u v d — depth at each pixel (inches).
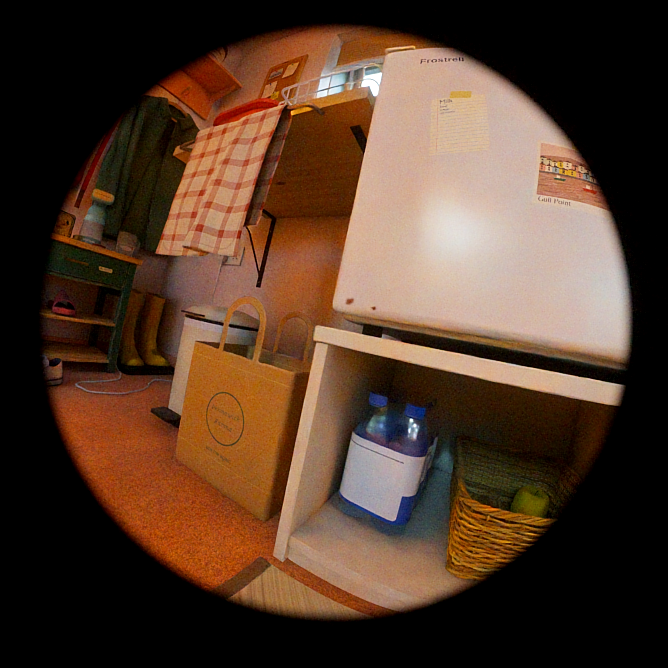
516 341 10.70
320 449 15.76
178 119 48.15
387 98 14.75
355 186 29.43
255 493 17.63
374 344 12.97
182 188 22.22
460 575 11.81
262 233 44.46
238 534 15.23
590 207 9.42
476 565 11.52
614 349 8.57
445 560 13.57
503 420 25.17
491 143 11.72
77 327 42.71
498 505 20.31
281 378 17.91
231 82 51.66
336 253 37.33
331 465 17.84
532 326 10.16
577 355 10.67
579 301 9.43
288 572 13.10
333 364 15.42
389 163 14.09
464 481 14.29
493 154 11.63
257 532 15.85
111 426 23.52
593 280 9.23
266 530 16.24
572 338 9.41
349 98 17.67
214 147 21.53
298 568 13.57
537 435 23.53
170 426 27.64
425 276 12.43
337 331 13.98
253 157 18.76
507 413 25.10
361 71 52.71
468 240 11.76
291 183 31.47
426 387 29.06
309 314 37.96
